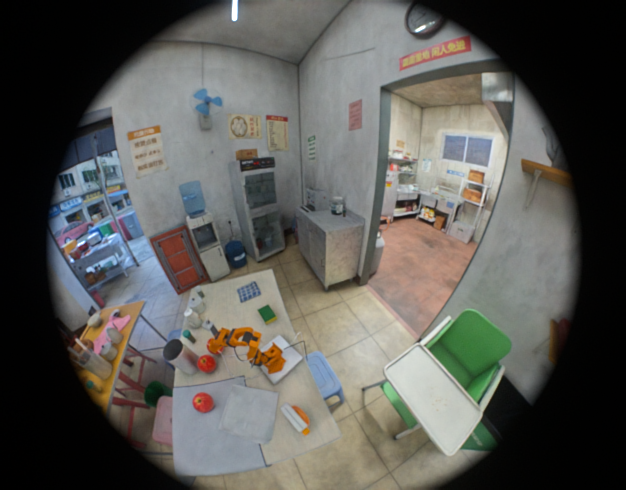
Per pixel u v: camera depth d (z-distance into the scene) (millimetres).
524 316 382
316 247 1811
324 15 691
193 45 737
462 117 2176
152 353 987
